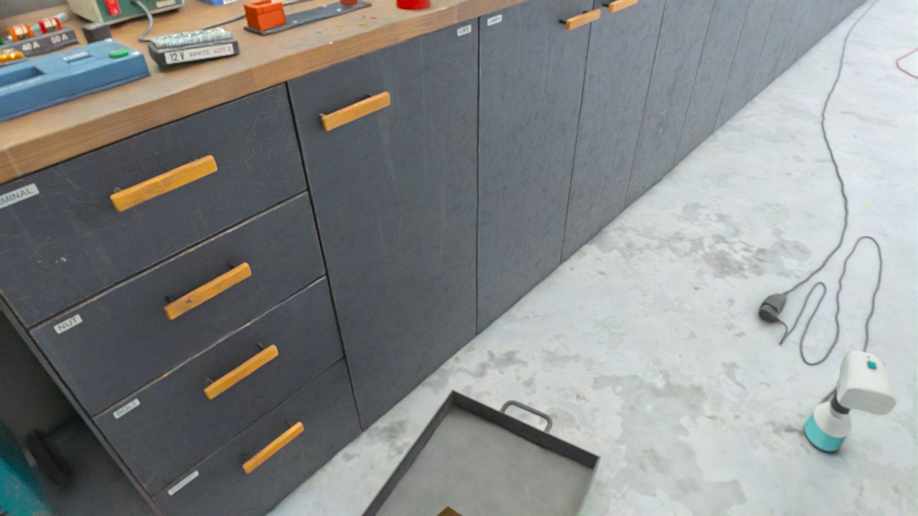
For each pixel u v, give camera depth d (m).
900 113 2.854
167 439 0.912
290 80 0.807
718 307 1.722
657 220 2.094
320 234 0.983
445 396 1.471
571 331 1.650
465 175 1.241
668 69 1.878
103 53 0.705
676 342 1.610
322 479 1.287
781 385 1.482
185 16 0.944
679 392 1.470
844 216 2.106
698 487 1.259
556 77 1.356
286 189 0.885
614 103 1.667
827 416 1.290
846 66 3.403
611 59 1.534
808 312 1.699
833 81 3.202
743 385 1.484
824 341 1.603
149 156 0.698
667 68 1.868
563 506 1.225
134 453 0.872
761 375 1.510
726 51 2.276
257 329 0.964
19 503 0.983
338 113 0.854
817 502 1.222
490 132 1.244
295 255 0.959
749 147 2.551
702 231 2.037
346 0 0.952
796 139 2.614
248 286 0.909
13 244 0.619
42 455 1.184
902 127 2.721
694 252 1.940
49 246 0.650
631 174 2.029
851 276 1.829
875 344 1.590
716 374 1.515
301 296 1.012
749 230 2.039
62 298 0.687
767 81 3.051
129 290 0.753
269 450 1.068
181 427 0.925
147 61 0.764
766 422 1.391
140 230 0.730
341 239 1.029
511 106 1.263
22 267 0.637
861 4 4.533
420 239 1.215
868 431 1.363
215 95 0.715
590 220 1.914
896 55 3.580
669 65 1.870
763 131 2.681
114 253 0.715
